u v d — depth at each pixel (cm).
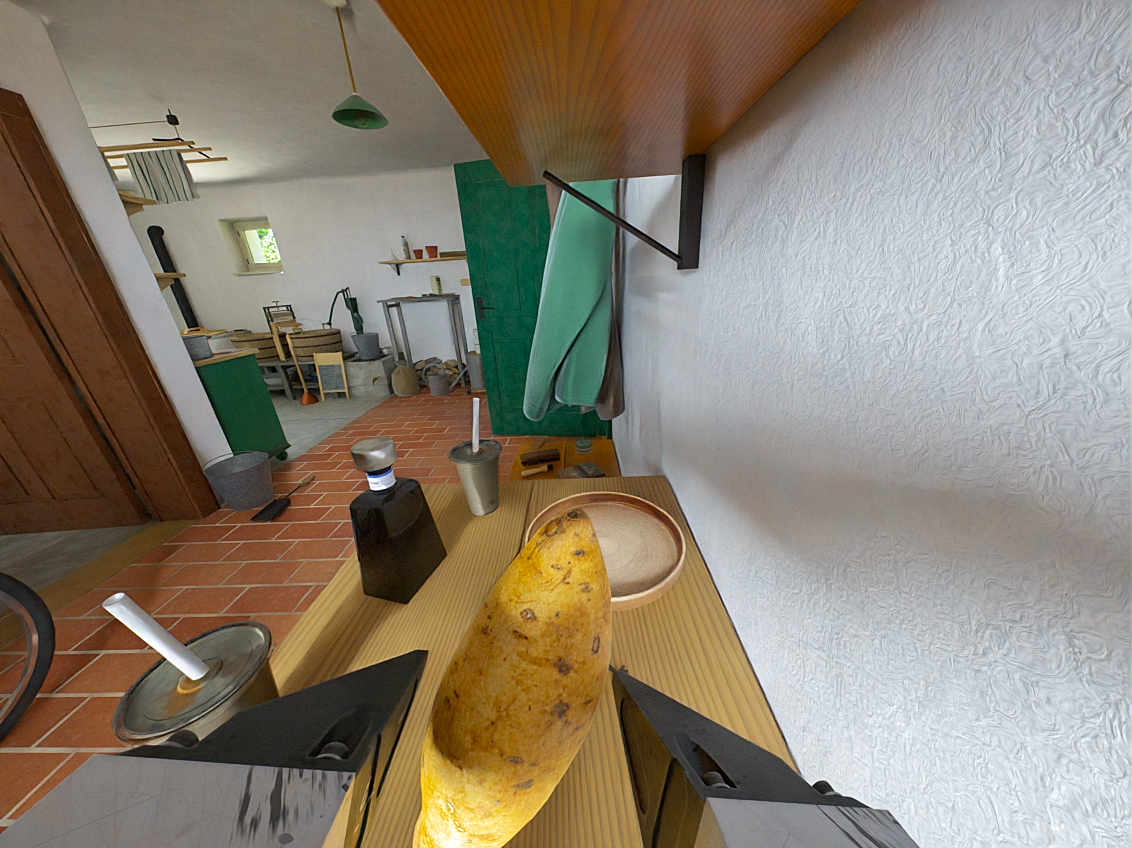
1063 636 11.0
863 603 19.0
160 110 239.1
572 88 22.8
